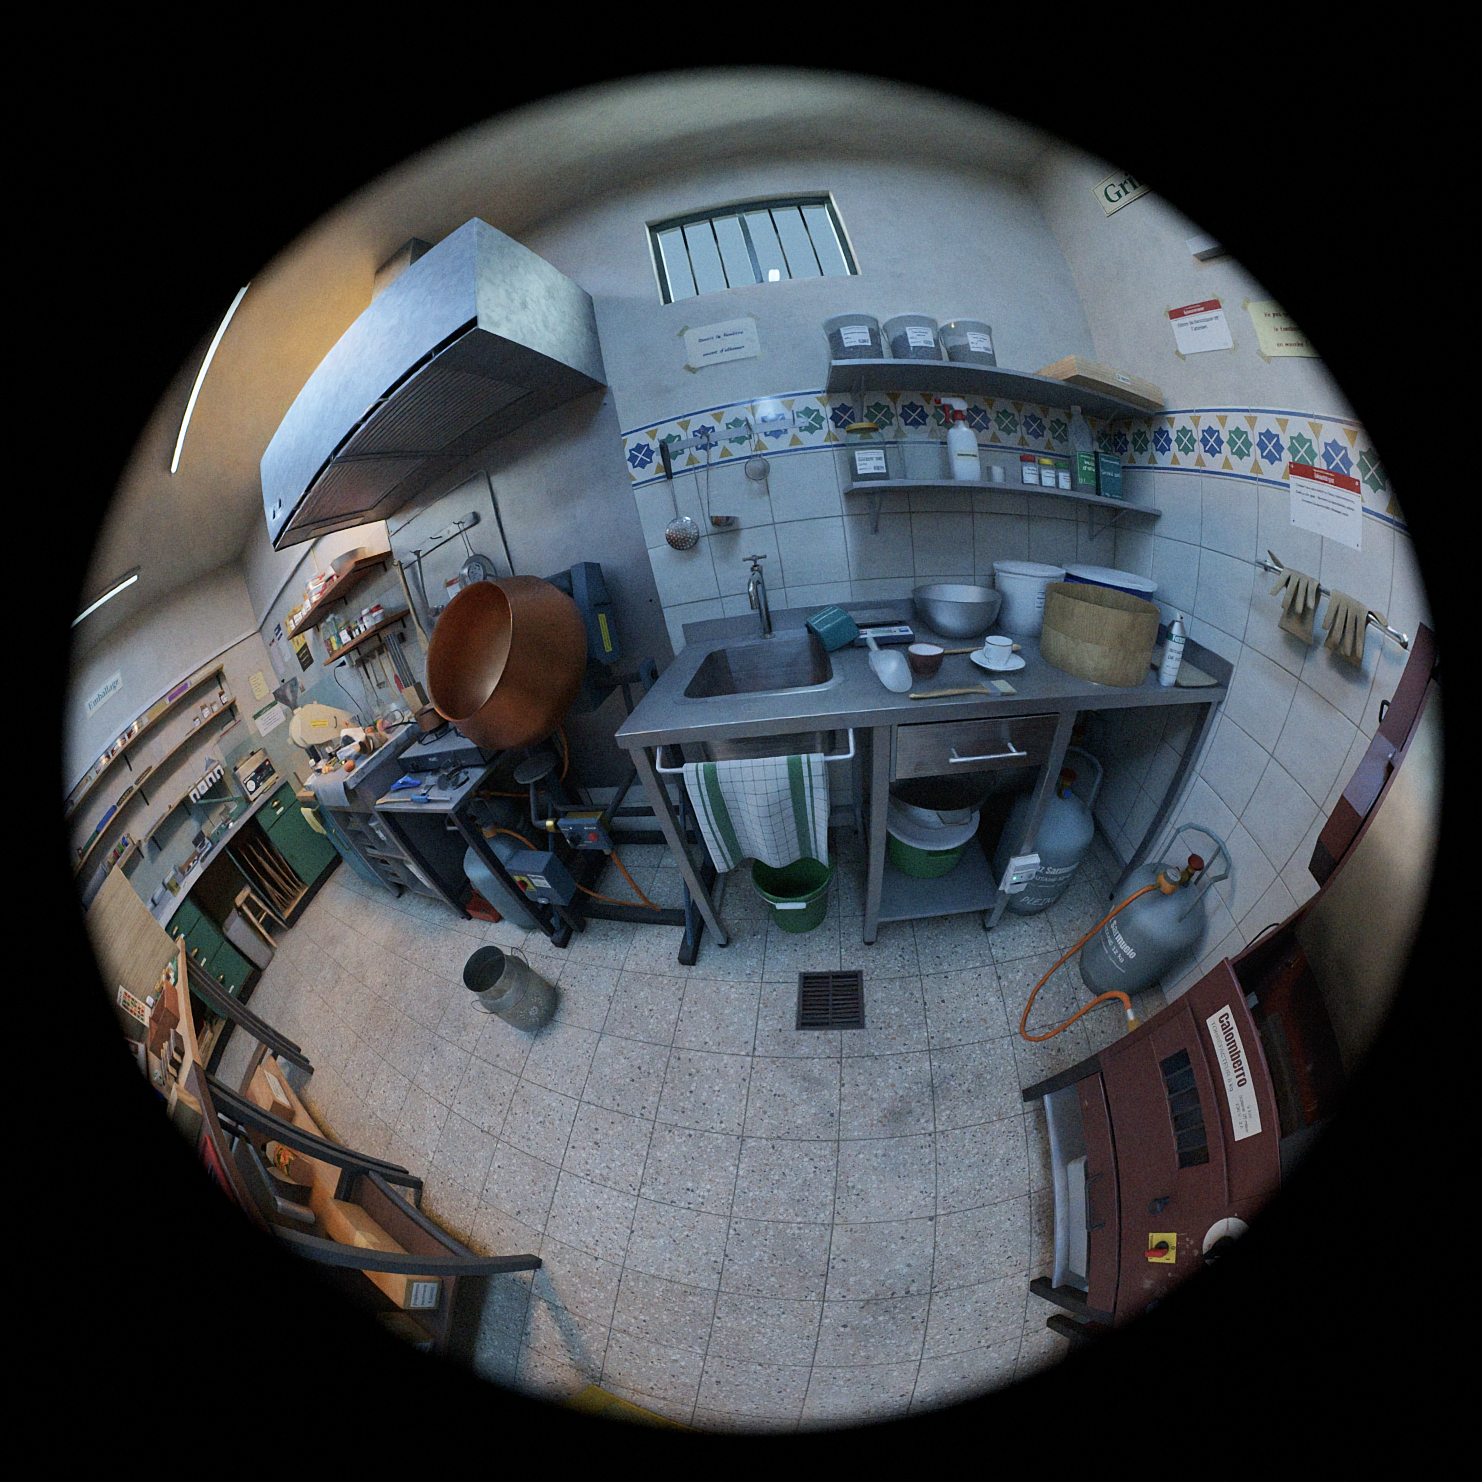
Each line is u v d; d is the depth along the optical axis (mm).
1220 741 535
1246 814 431
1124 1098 261
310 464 381
